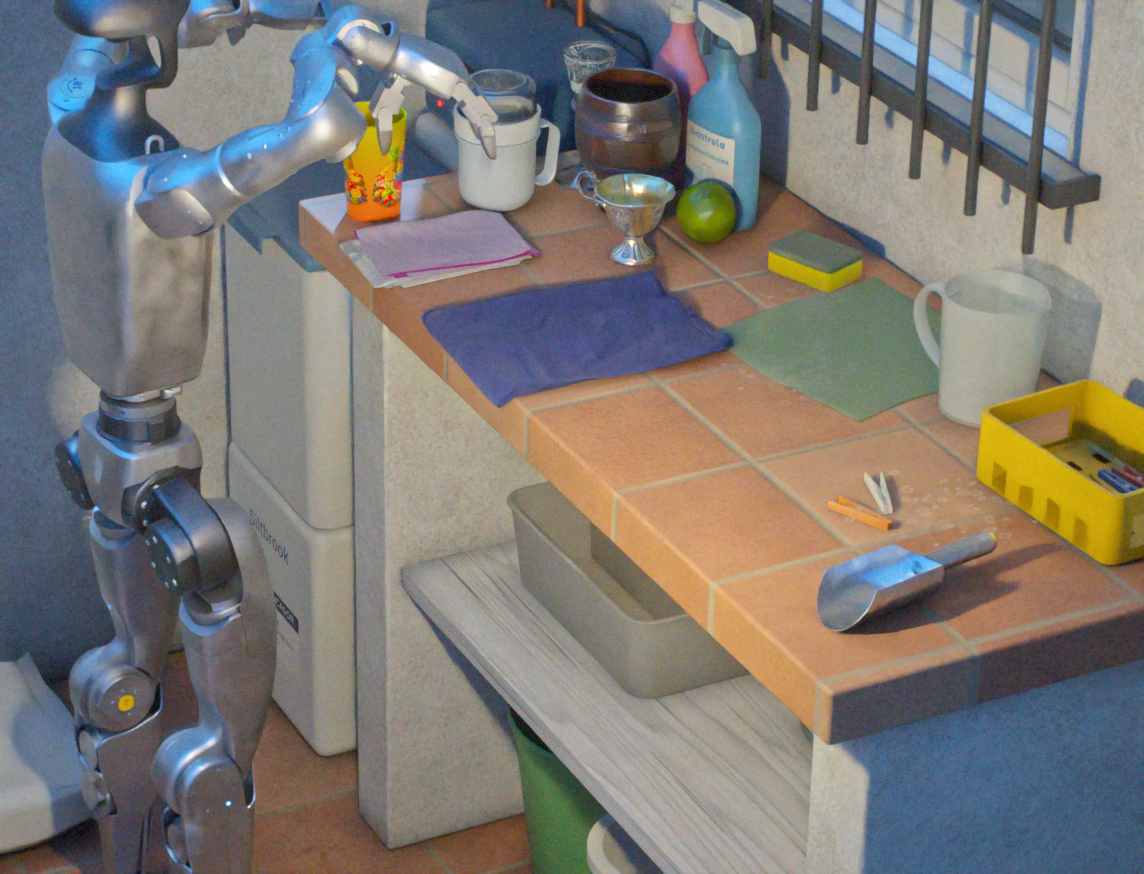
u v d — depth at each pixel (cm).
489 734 432.1
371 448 408.9
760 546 324.4
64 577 463.2
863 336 366.6
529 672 391.7
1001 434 331.3
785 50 397.8
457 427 408.4
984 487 335.9
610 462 339.5
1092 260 348.2
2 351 443.2
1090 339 351.5
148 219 349.4
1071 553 324.1
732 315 371.1
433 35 441.0
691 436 344.9
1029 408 337.2
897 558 317.6
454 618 402.5
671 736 379.8
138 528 372.0
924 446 343.7
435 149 445.6
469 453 411.0
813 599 315.4
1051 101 355.1
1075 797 324.7
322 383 425.0
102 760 401.7
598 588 386.3
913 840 316.7
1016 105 360.8
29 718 442.9
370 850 433.1
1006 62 360.8
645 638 381.3
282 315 428.6
